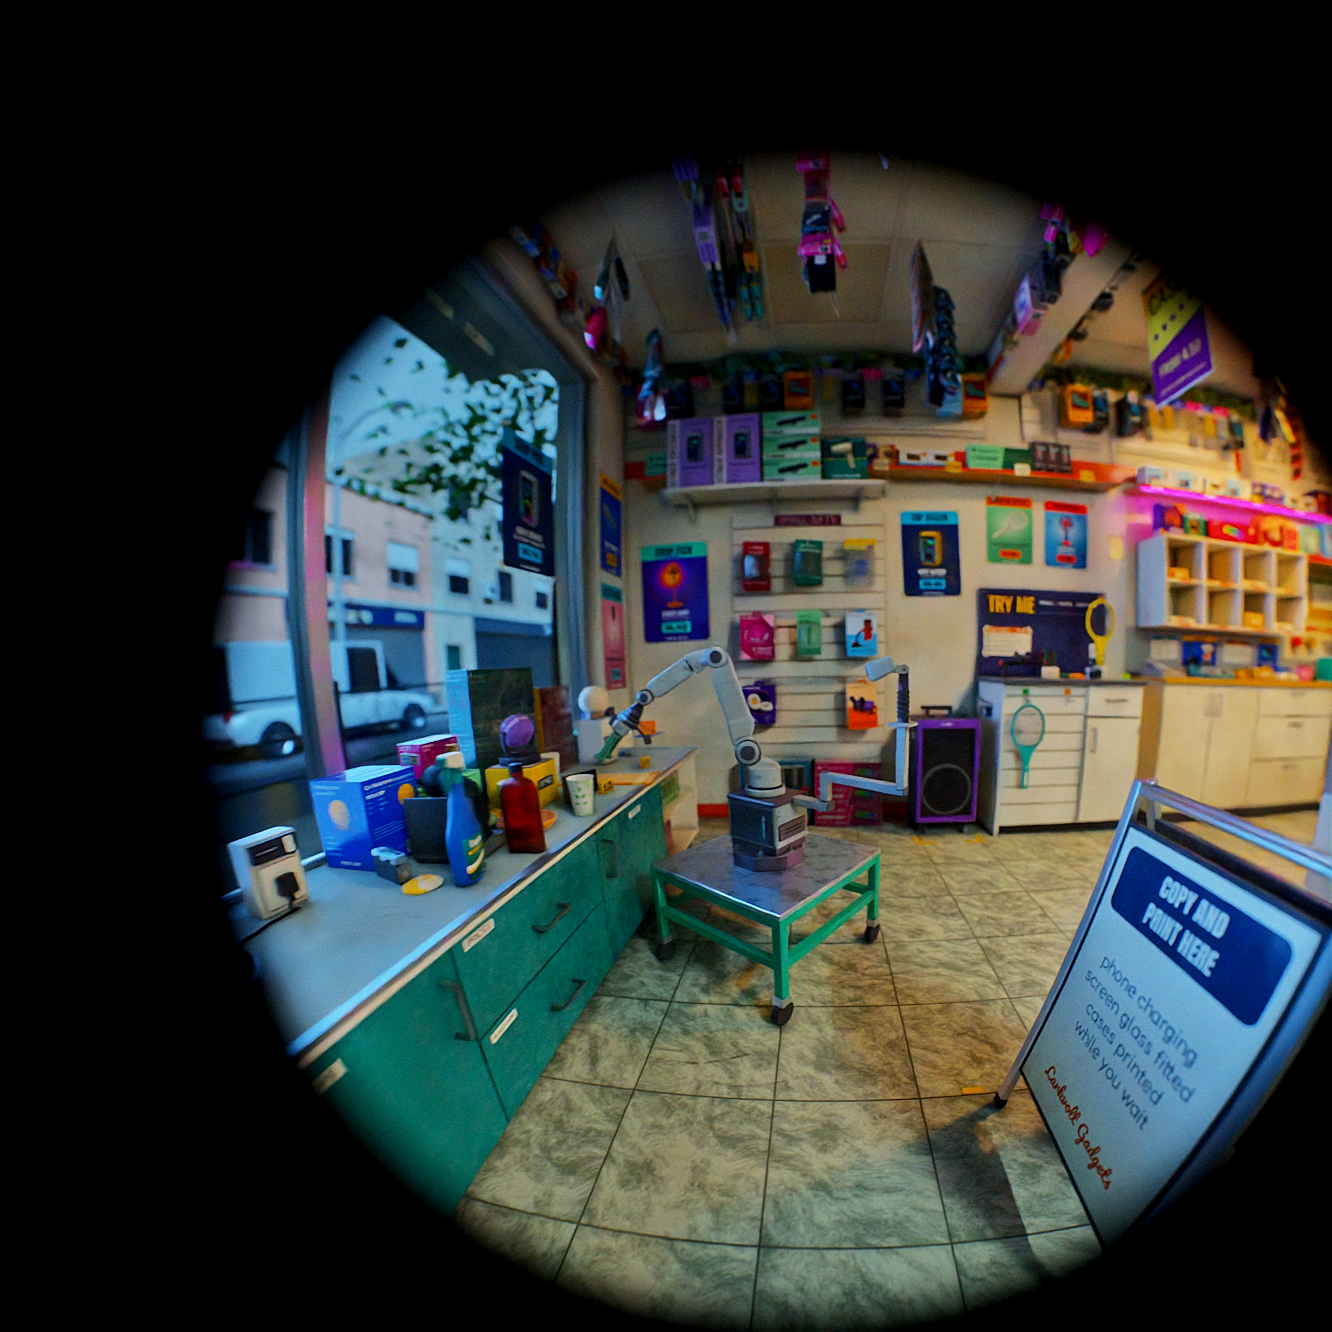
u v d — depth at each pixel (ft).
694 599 9.219
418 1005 1.967
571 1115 2.889
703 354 8.117
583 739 6.595
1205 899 1.836
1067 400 7.834
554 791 4.781
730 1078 3.353
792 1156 2.667
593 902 4.095
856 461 8.014
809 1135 2.832
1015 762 8.146
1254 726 7.899
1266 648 8.815
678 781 7.887
